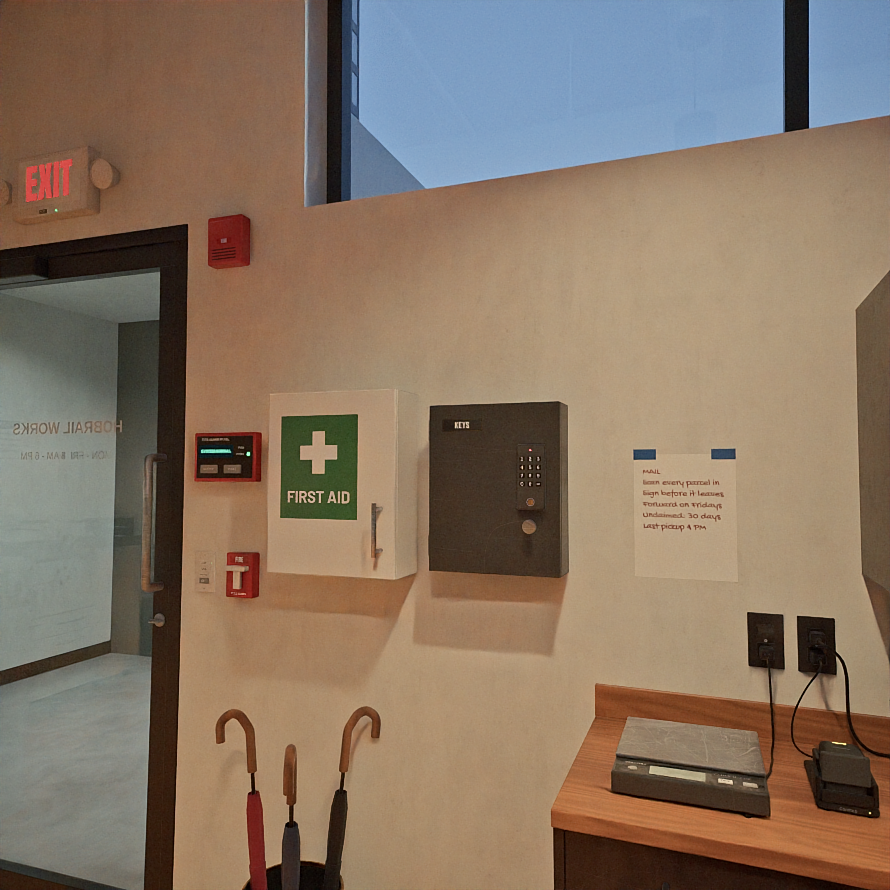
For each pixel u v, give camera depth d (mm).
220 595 2036
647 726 1437
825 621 1488
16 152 2398
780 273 1554
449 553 1689
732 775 1223
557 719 1682
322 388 1947
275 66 2046
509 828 1712
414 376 1851
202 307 2103
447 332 1824
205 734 2033
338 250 1948
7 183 2338
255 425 2019
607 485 1664
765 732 1508
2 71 2435
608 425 1669
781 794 1247
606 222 1692
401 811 1811
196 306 2111
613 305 1677
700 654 1577
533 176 1760
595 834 1157
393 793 1821
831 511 1499
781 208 1559
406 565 1756
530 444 1619
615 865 1161
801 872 1052
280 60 2041
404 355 1864
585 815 1164
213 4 2133
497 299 1780
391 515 1697
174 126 2167
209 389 2081
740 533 1559
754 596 1544
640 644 1623
